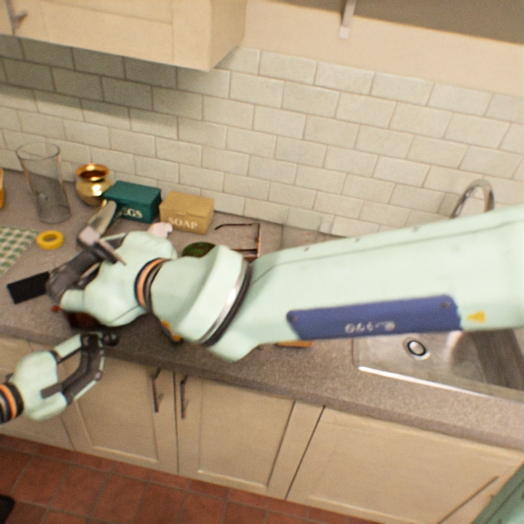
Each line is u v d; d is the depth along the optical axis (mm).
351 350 995
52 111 1240
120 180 1308
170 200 1256
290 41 1014
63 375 1110
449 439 1004
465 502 1197
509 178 1133
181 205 1242
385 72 1023
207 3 701
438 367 1202
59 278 472
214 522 1461
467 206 1208
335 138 1144
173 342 947
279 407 1043
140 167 1314
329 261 278
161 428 1215
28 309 966
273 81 1074
